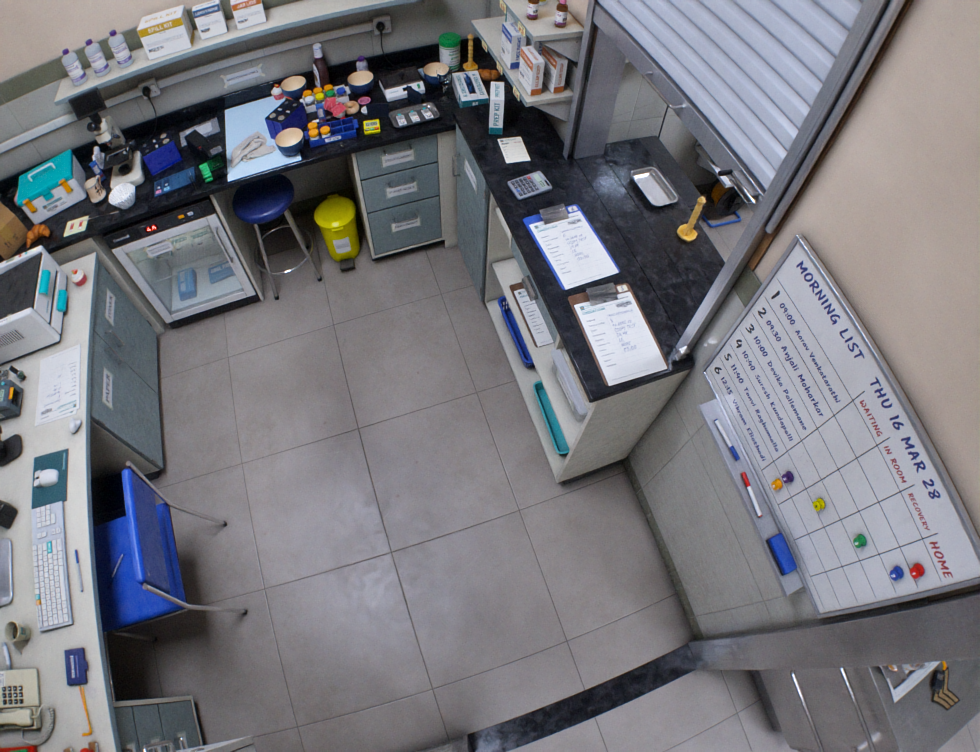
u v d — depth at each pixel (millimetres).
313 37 2264
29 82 1841
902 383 911
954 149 667
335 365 2731
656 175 2057
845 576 1153
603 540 2356
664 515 2196
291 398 2643
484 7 2430
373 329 2831
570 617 2202
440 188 2667
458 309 2895
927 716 1234
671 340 1719
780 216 1103
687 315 1764
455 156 2361
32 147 2096
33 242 2020
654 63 1355
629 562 2310
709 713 1998
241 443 2527
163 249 2316
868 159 849
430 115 2331
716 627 1933
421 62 2559
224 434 2545
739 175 1156
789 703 1787
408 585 2255
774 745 1916
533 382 2598
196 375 2689
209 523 2342
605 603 2228
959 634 791
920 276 811
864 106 814
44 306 1817
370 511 2399
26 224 2075
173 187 2142
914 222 792
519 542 2350
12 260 1828
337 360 2744
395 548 2327
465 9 2411
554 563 2309
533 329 2370
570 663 2112
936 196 730
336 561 2291
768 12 912
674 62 1278
